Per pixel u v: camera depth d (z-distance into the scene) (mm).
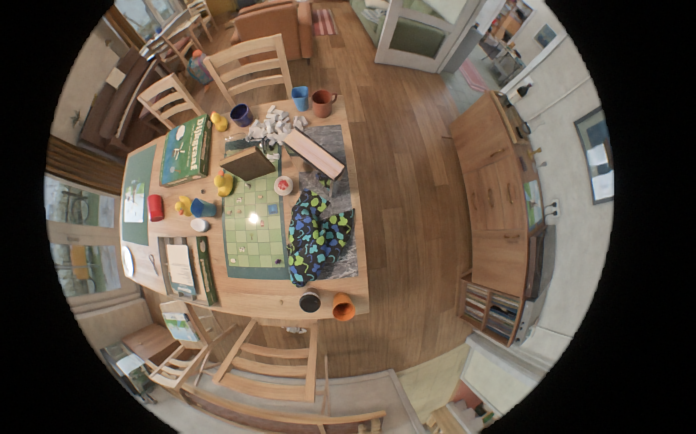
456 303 1146
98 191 606
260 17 878
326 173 358
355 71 1622
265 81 768
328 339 1103
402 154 1427
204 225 526
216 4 1648
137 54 681
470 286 1077
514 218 650
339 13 1994
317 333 654
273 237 557
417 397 829
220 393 532
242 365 382
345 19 1932
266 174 597
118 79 553
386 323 1134
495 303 706
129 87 746
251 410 336
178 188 586
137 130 1106
